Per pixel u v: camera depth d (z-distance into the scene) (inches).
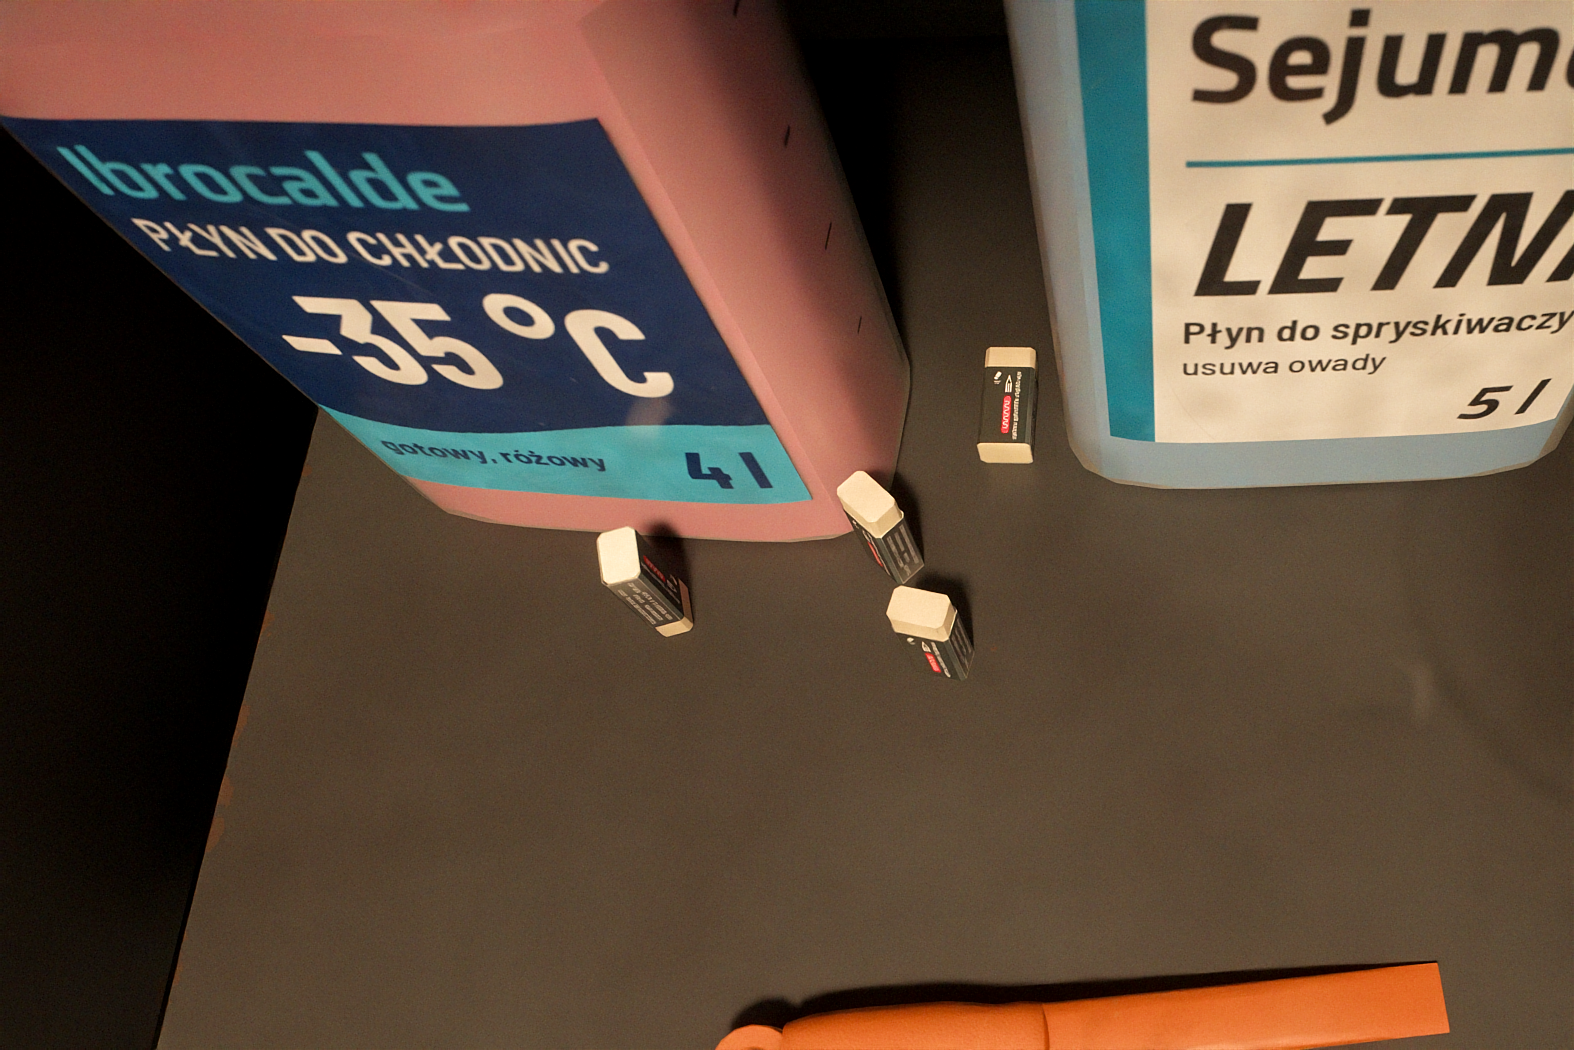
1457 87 9.82
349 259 10.80
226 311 11.86
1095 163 10.64
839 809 14.80
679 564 15.94
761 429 13.30
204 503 15.42
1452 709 15.11
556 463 14.17
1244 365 13.37
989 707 15.21
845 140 18.26
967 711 15.20
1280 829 14.64
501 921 14.40
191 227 10.54
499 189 9.80
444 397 12.95
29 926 12.86
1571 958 14.08
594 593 15.82
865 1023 13.16
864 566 15.88
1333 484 16.18
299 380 13.05
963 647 14.86
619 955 14.25
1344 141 10.32
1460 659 15.33
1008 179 17.96
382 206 10.08
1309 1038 13.52
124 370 14.15
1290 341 12.98
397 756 15.11
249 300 11.56
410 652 15.58
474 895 14.51
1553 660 15.30
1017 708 15.20
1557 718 15.05
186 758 15.10
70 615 13.43
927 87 18.59
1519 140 10.39
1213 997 13.57
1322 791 14.79
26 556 12.86
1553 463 16.24
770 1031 13.25
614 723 15.22
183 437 15.07
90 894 13.66
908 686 15.32
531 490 14.90
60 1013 13.23
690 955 14.24
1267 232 11.37
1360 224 11.30
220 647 15.68
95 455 13.76
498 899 14.49
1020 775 14.91
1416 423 14.63
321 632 15.70
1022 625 15.57
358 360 12.40
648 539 16.07
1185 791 14.81
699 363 12.09
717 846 14.67
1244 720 15.10
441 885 14.56
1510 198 11.05
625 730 15.18
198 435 15.32
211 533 15.54
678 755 15.06
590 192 9.83
